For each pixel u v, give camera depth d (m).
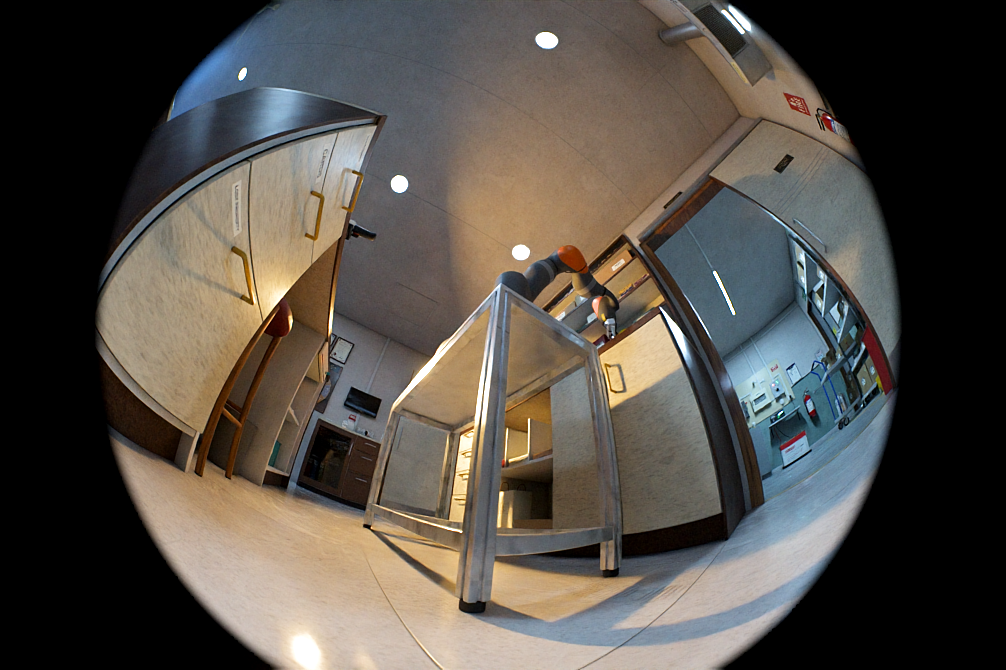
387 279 2.928
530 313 0.686
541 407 1.512
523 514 1.175
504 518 1.185
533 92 1.369
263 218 0.285
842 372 0.959
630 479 0.673
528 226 2.340
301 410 1.231
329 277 0.883
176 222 0.083
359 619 0.103
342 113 0.348
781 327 2.493
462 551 0.276
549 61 1.125
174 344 0.136
